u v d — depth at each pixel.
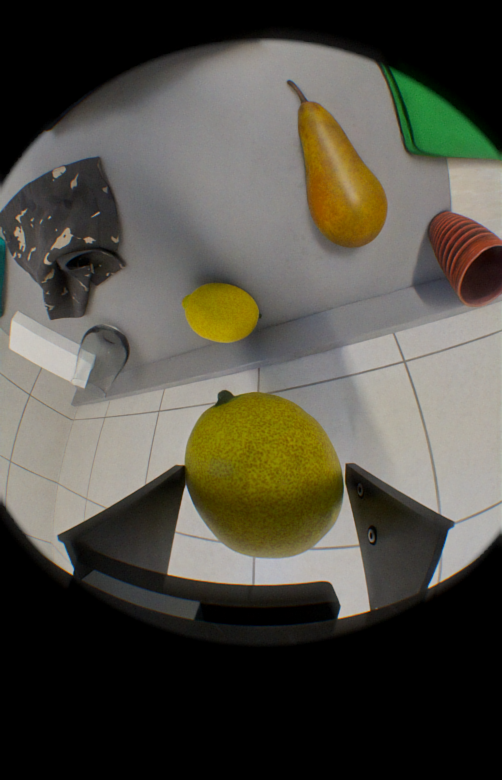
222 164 0.186
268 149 0.175
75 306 0.312
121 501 0.052
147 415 0.406
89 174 0.165
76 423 0.518
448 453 0.180
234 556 0.205
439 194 0.185
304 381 0.312
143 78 0.099
